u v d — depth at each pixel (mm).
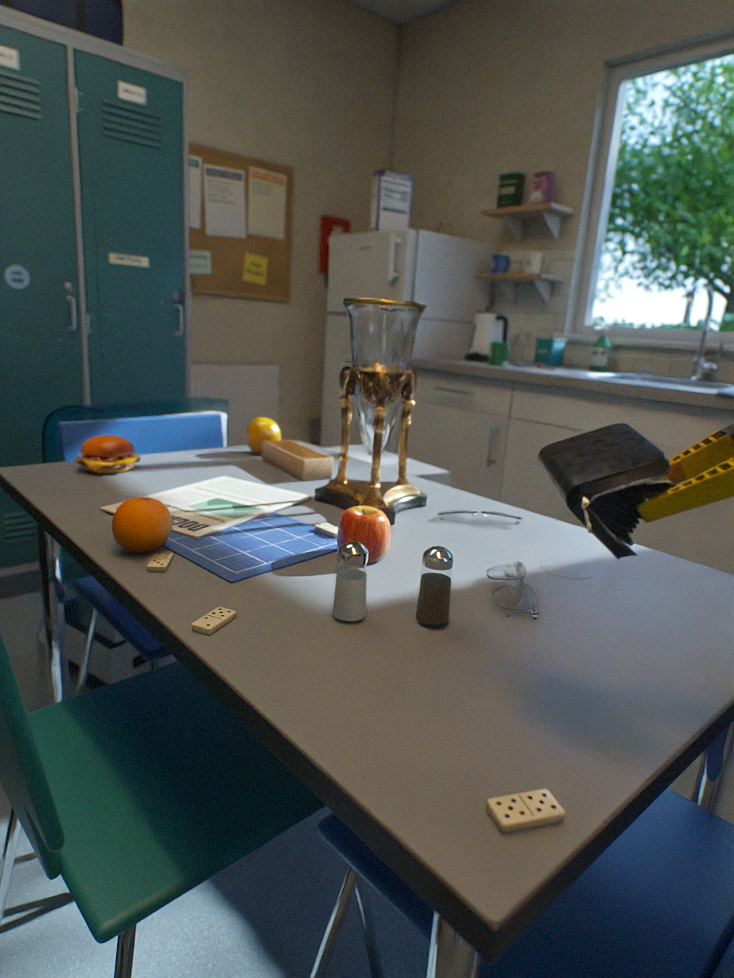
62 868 681
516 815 410
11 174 1938
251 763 853
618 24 2497
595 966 608
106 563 789
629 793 448
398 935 1102
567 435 2248
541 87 2777
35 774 535
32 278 2042
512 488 2457
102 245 2158
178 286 2368
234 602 706
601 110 2627
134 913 635
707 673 619
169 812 760
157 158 2211
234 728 922
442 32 3139
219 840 725
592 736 510
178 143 2246
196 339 2991
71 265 2109
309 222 3252
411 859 387
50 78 1947
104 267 2179
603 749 495
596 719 533
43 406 2154
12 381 2073
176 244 2326
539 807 418
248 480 1230
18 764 539
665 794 845
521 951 618
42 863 666
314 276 3350
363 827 421
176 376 2446
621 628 704
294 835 1300
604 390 2080
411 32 3287
